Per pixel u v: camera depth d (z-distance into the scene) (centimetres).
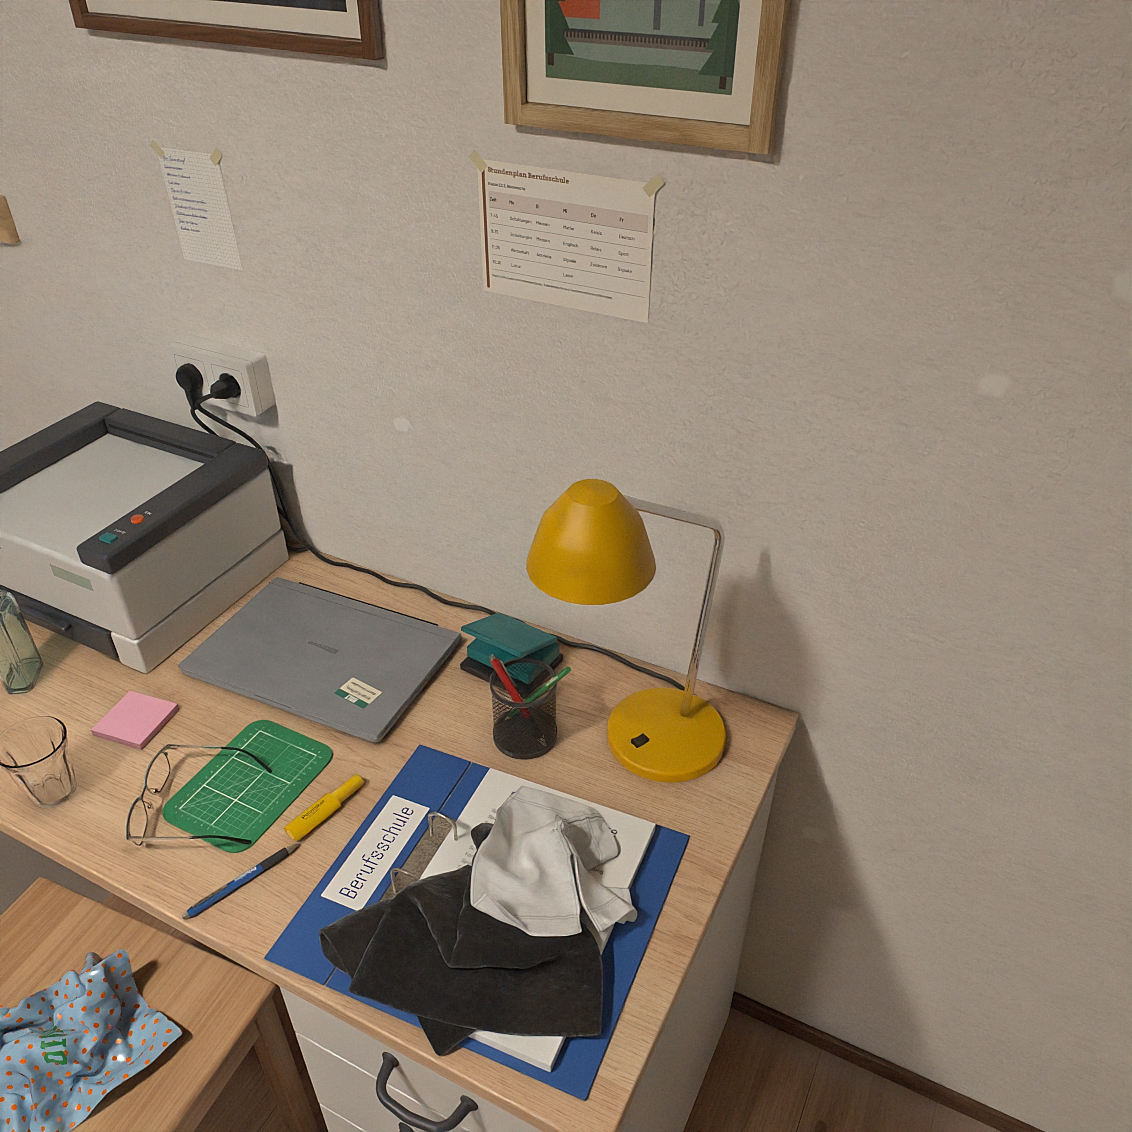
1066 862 120.1
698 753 118.5
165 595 131.3
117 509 134.3
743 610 122.2
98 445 148.5
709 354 105.0
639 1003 95.0
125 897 106.3
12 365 168.0
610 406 114.7
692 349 105.6
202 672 129.9
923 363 94.8
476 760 120.1
